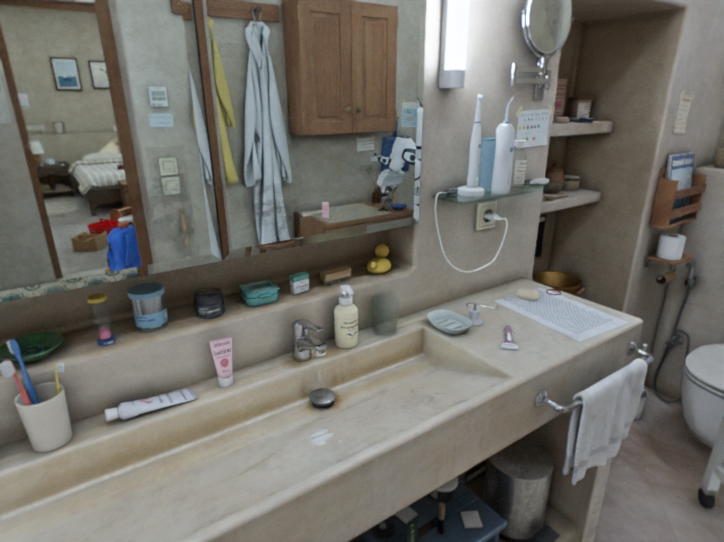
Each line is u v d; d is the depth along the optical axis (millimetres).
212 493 781
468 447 973
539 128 1425
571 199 1986
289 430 985
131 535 700
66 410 834
